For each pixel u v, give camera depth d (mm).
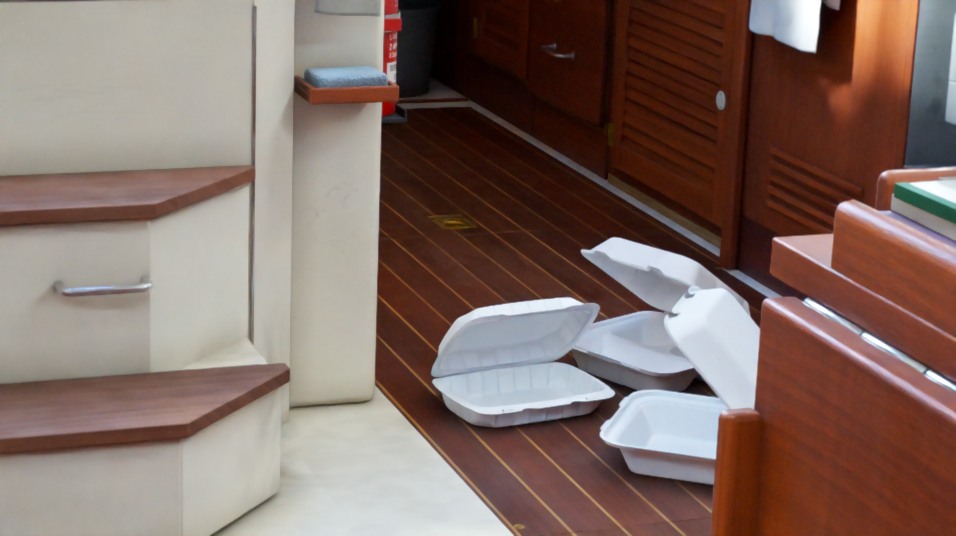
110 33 2571
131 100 2602
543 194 4145
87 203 2443
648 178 4027
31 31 2538
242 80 2642
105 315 2486
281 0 2679
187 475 2392
